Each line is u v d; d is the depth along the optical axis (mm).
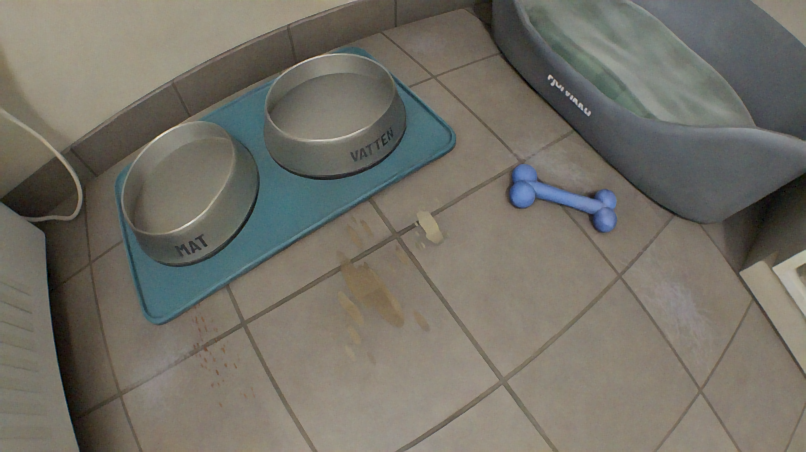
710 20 509
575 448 307
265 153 474
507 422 325
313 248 414
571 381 343
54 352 288
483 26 639
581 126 482
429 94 535
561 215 440
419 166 460
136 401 313
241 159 417
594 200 421
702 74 514
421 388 344
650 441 302
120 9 318
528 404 334
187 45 426
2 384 192
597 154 491
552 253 415
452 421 327
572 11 571
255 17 462
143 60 395
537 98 542
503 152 485
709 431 297
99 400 306
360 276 399
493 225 432
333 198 441
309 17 513
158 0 345
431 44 601
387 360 357
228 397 329
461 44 604
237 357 351
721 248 419
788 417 287
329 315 378
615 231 431
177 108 488
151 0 338
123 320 358
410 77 554
